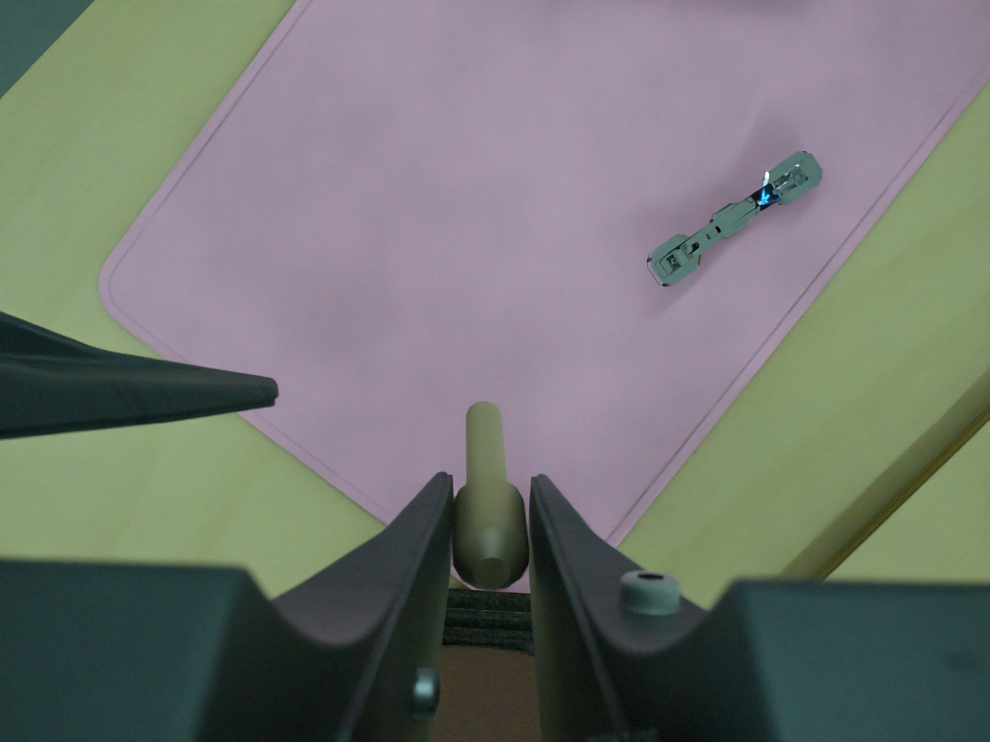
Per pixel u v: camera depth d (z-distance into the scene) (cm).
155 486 40.9
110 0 38.9
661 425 40.7
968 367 40.8
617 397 40.6
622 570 9.9
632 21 39.0
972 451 40.0
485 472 15.6
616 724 6.5
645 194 39.8
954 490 40.2
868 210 39.9
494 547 13.3
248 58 39.2
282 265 39.9
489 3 38.9
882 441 41.1
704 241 38.8
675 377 40.5
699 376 40.5
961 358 40.8
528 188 39.7
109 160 39.5
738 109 39.4
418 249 39.9
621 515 41.1
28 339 13.0
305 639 5.1
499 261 40.0
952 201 40.1
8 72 126.0
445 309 40.1
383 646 7.8
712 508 41.3
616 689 7.0
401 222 39.7
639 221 39.9
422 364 40.3
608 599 8.9
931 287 40.5
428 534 11.3
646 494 41.0
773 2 39.0
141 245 39.7
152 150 39.5
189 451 40.8
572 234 39.9
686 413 40.7
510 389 40.5
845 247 40.1
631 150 39.6
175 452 40.8
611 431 40.7
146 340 40.1
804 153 38.1
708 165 39.7
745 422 41.0
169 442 40.7
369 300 40.0
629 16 39.0
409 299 40.1
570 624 9.1
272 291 40.0
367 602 8.6
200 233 39.7
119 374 12.4
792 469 41.2
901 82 39.4
